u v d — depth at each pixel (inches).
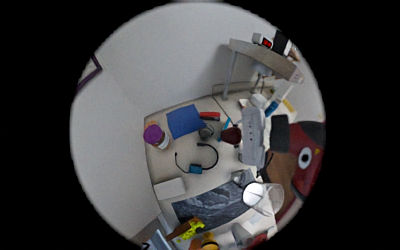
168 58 12.12
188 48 11.57
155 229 6.80
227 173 14.87
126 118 13.33
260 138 7.27
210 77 20.30
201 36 9.69
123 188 6.58
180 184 12.66
